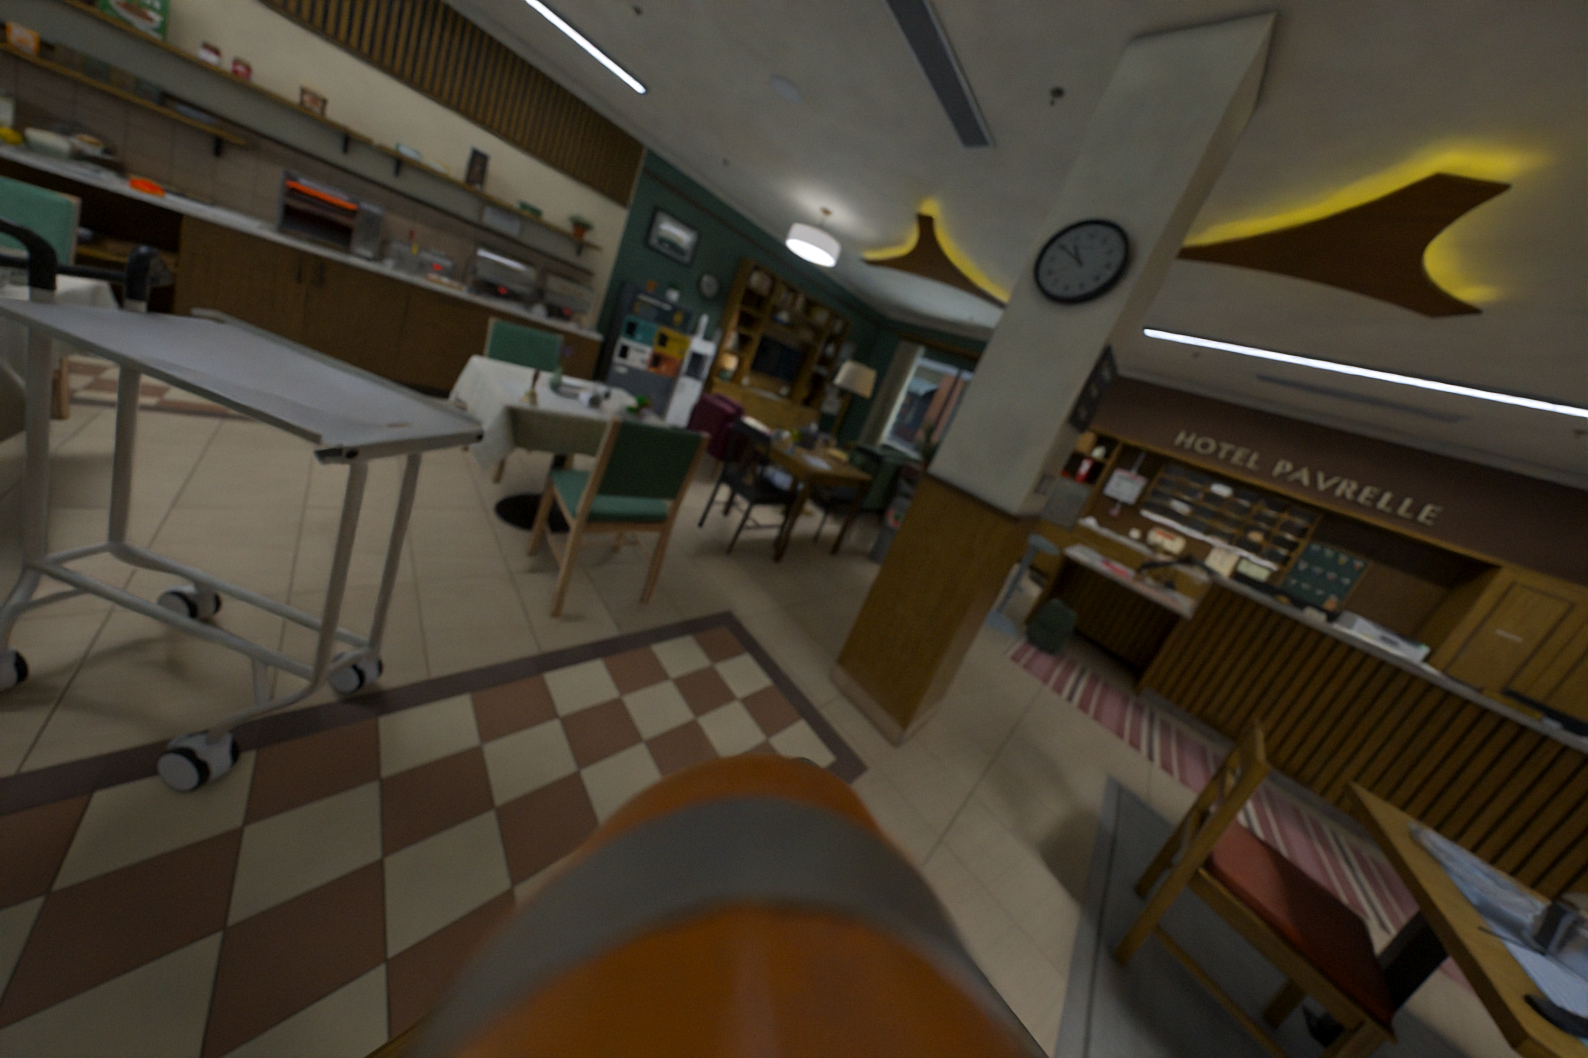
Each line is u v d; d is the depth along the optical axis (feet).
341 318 9.326
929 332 23.719
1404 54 4.110
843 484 10.511
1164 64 4.717
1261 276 8.269
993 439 5.473
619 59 9.848
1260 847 4.397
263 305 8.541
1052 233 5.281
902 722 5.814
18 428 3.404
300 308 8.879
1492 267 6.026
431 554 5.951
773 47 7.453
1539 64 3.803
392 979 2.587
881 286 20.416
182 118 7.887
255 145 8.930
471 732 4.028
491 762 3.861
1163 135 4.652
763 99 9.117
